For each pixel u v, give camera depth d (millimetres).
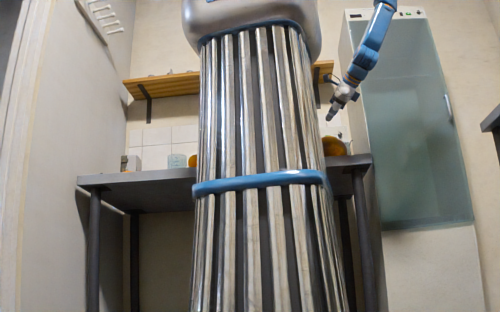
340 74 2189
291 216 865
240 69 1020
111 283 1806
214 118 996
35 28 1353
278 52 1012
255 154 931
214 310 840
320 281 829
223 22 1056
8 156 1190
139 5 2466
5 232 1121
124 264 1970
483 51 2164
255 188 899
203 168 964
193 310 841
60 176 1454
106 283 1752
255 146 945
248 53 1029
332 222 947
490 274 1787
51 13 1440
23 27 1362
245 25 1053
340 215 1883
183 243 1979
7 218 1134
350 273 1789
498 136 1281
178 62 2302
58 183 1434
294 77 999
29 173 1248
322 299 812
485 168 1954
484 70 2126
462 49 2178
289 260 841
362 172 1546
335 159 1474
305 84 1026
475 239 1508
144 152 2141
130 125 2205
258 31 1043
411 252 1521
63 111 1511
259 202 908
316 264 843
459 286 1458
